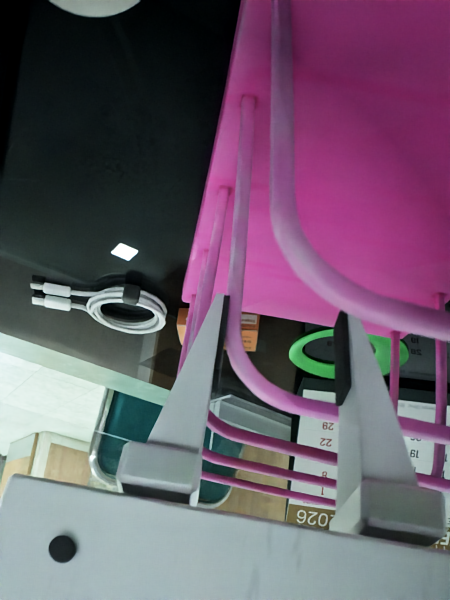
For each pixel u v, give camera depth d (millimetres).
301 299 308
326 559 89
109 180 266
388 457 106
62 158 256
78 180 271
